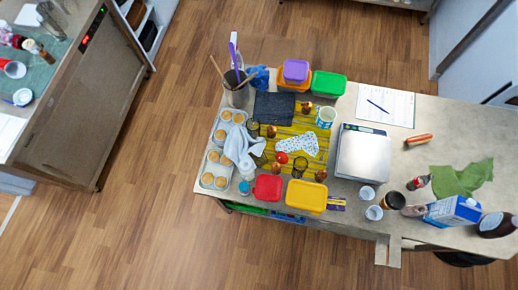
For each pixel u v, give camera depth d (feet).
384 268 6.527
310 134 4.473
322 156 4.297
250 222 6.943
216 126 4.584
